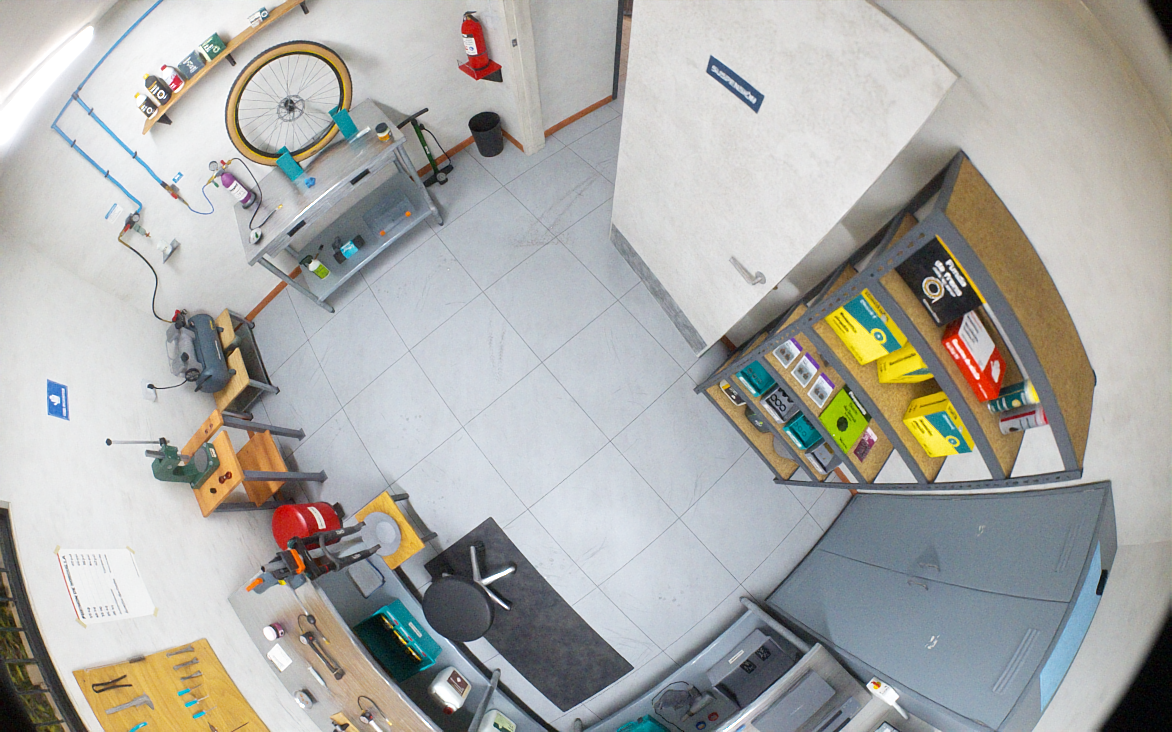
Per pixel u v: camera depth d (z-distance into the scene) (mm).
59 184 645
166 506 1080
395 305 2472
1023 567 466
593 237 2574
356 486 2096
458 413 2233
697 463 2089
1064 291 404
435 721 1404
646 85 1265
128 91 763
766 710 885
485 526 2013
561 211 2651
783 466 1937
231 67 1173
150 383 1374
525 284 2481
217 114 1297
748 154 1048
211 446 1375
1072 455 296
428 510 2050
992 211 481
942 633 605
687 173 1393
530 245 2571
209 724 439
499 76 2240
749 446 2101
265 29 1160
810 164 854
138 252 1320
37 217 577
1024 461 670
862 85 573
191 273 1791
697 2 805
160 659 488
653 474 2083
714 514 1987
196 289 1897
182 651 612
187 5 728
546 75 2354
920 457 882
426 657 1561
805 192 928
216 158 1470
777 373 1361
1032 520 551
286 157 1648
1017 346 416
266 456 1791
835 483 1404
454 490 2088
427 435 2195
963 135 519
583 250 2544
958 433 719
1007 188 473
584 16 2074
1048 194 361
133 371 1293
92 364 969
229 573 1200
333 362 2360
